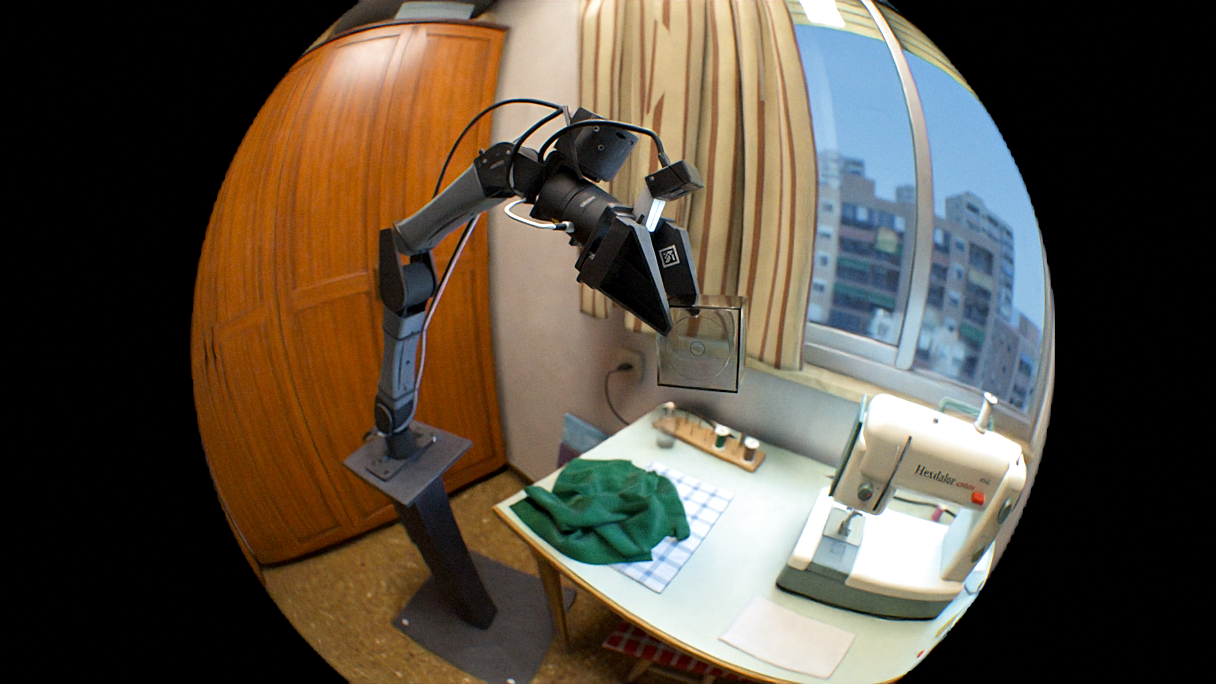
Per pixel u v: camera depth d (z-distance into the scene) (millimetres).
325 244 780
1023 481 112
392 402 538
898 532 360
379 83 689
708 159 588
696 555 480
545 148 335
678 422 786
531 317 1256
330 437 919
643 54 605
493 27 885
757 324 604
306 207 674
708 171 594
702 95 560
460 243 467
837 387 625
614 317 1002
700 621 364
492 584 1049
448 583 745
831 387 633
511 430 1586
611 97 622
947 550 257
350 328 932
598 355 1081
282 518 676
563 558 467
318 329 830
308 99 456
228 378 484
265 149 390
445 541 700
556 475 649
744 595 399
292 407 768
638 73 619
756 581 421
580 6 543
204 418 271
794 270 509
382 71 668
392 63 674
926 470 270
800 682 223
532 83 974
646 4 539
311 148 594
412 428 721
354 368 971
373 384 1043
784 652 286
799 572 371
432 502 662
